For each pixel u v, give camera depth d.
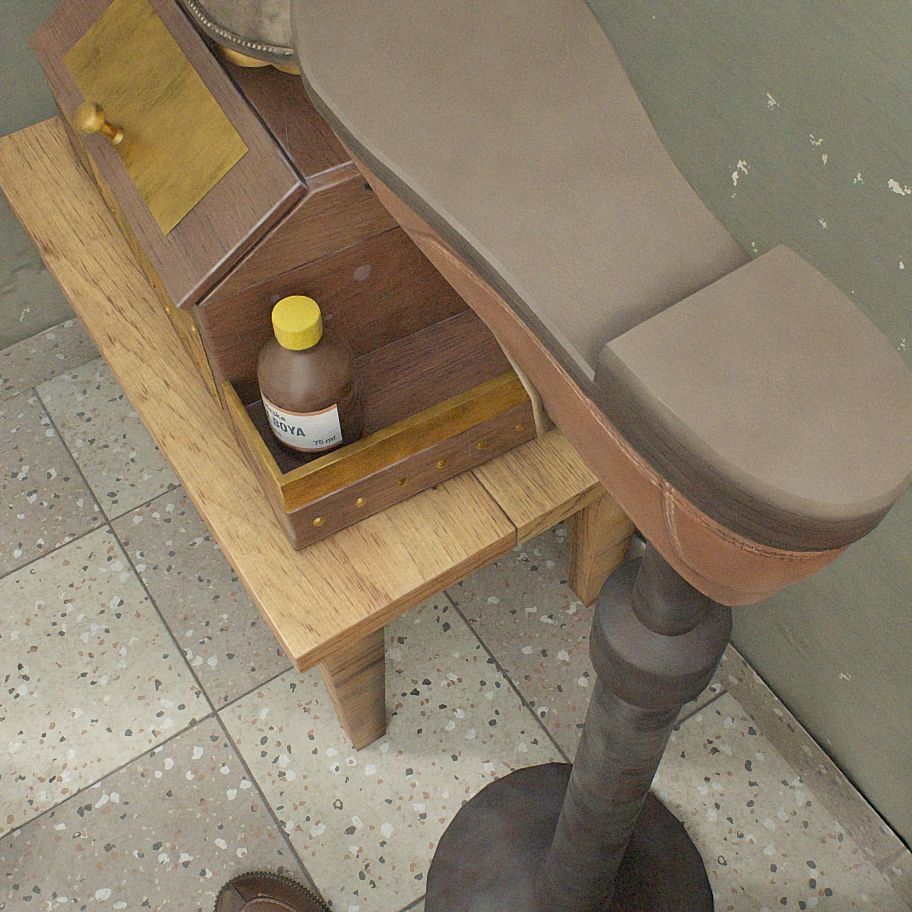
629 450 0.375
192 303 0.690
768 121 0.668
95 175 0.921
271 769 1.053
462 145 0.391
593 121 0.401
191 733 1.073
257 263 0.691
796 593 0.903
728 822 1.021
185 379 0.878
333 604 0.770
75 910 0.985
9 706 1.089
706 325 0.352
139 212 0.723
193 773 1.051
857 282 0.669
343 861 1.006
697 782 1.042
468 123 0.396
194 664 1.111
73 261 0.948
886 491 0.326
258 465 0.762
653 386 0.340
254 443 0.730
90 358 1.319
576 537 1.059
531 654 1.114
